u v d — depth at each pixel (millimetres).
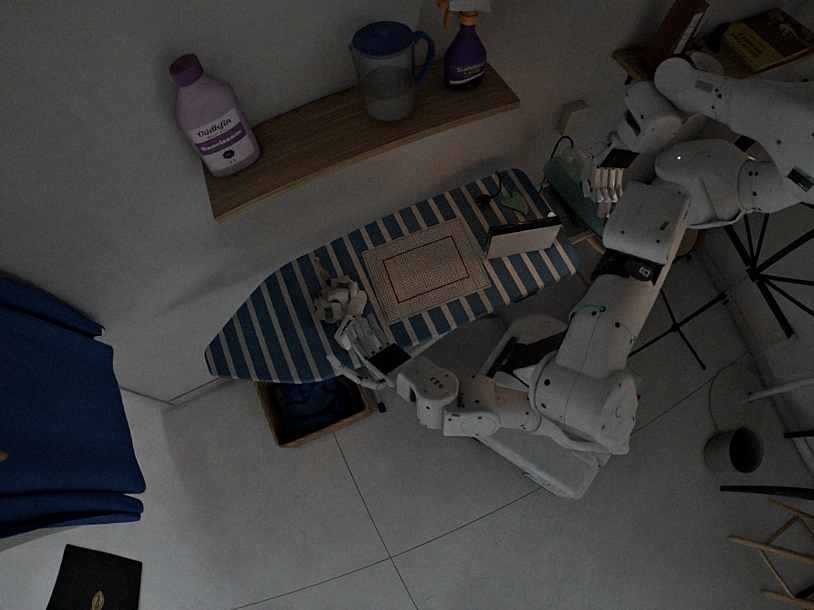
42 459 665
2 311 710
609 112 1311
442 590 1668
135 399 1646
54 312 879
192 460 1848
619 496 1771
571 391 627
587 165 806
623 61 1003
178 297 1212
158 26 518
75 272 875
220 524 1757
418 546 1734
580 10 839
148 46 537
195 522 1755
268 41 645
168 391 1772
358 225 1336
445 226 1197
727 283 1984
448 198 1228
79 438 805
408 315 1121
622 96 1246
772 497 1714
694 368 1940
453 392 824
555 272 1154
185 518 1760
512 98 818
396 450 1865
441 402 814
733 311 1995
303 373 1082
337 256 1178
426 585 1677
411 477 1828
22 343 738
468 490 1806
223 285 1279
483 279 1148
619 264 654
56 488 682
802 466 1753
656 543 1689
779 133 473
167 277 1102
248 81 705
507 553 1714
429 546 1733
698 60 1007
